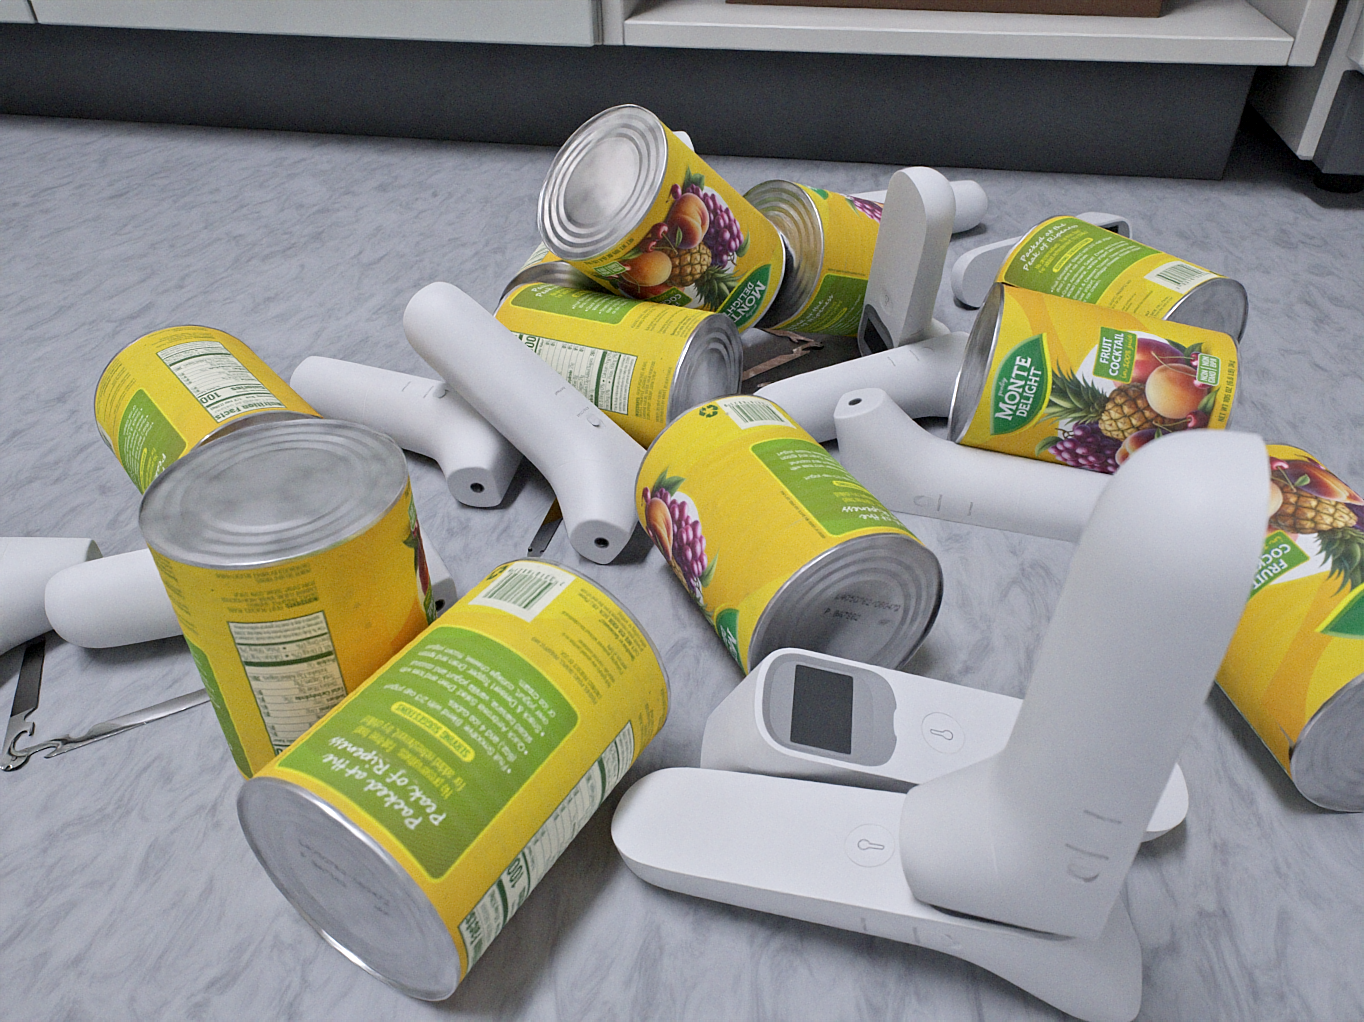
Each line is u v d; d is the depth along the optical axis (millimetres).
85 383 564
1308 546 319
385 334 611
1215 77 782
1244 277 667
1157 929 292
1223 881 304
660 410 432
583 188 460
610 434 434
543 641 286
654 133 441
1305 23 701
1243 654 322
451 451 451
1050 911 228
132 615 368
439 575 381
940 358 501
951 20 778
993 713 314
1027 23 765
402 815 241
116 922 297
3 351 597
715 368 464
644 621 400
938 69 819
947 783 248
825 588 325
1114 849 206
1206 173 822
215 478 305
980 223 753
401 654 288
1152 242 718
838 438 453
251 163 889
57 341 607
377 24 814
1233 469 158
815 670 313
